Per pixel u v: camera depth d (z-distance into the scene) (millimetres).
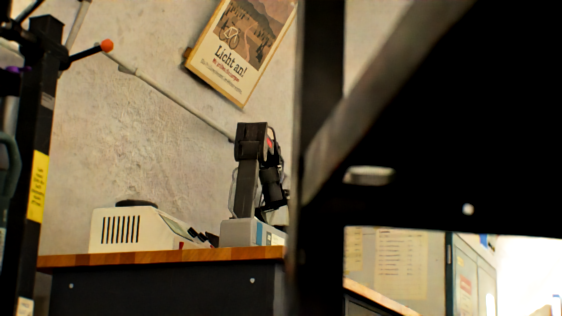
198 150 3223
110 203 2848
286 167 3858
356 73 4039
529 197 945
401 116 725
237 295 2167
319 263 916
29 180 1772
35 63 1847
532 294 8785
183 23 2965
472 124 736
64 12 2491
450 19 482
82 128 2677
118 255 2294
